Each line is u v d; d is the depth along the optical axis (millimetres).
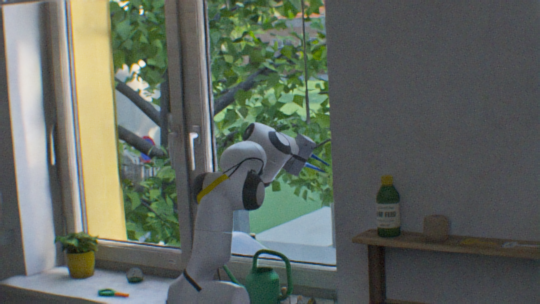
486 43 2837
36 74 4084
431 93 2958
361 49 3063
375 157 3095
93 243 3992
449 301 3030
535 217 2836
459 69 2896
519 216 2863
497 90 2842
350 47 3083
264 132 3244
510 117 2832
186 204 3819
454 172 2956
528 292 2881
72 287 3866
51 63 4116
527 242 2820
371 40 3039
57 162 4204
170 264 3912
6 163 4033
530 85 2784
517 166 2843
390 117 3045
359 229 3166
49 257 4184
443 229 2889
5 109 3986
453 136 2940
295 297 3601
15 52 3977
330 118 3162
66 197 4175
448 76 2919
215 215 2751
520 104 2810
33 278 4023
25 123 4042
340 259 3222
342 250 3213
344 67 3105
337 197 3192
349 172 3154
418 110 2990
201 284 2752
